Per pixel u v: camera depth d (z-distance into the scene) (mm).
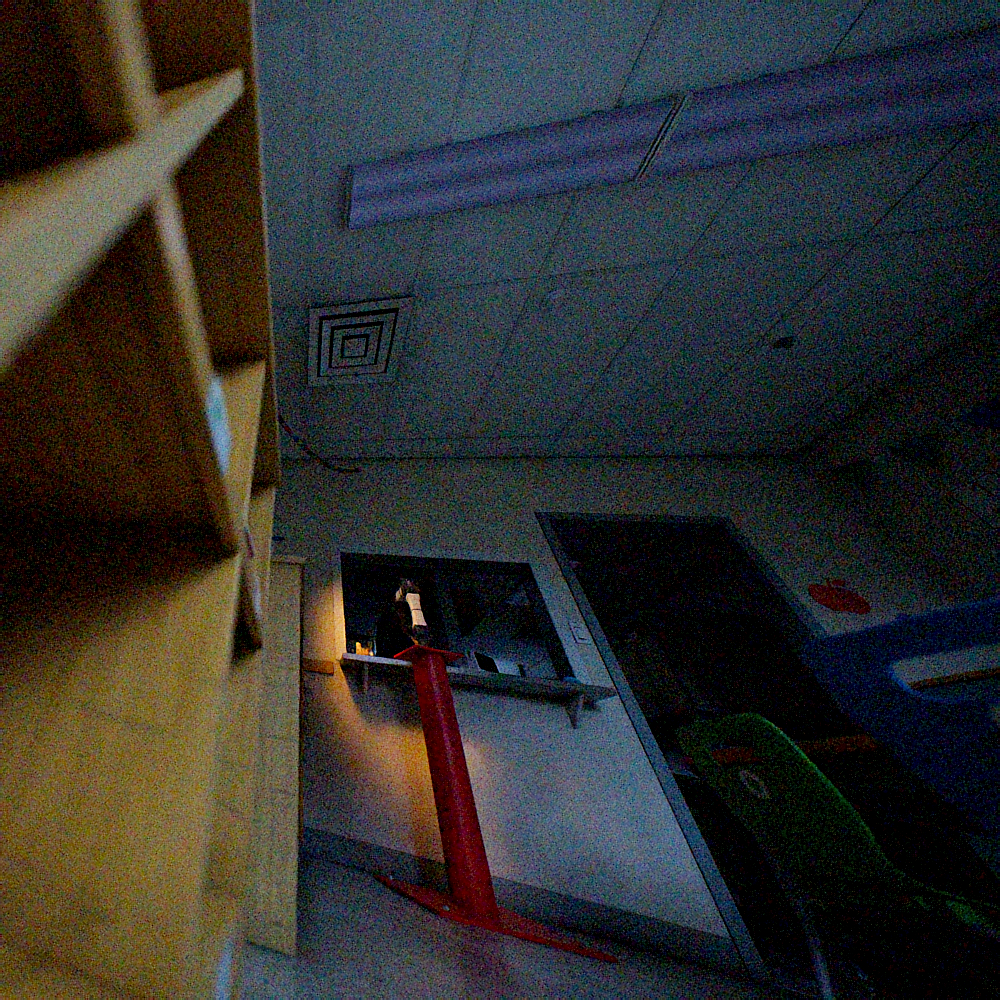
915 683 1559
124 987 221
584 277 1971
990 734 400
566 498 2664
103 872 256
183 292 201
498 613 5023
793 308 1904
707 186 1635
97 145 167
